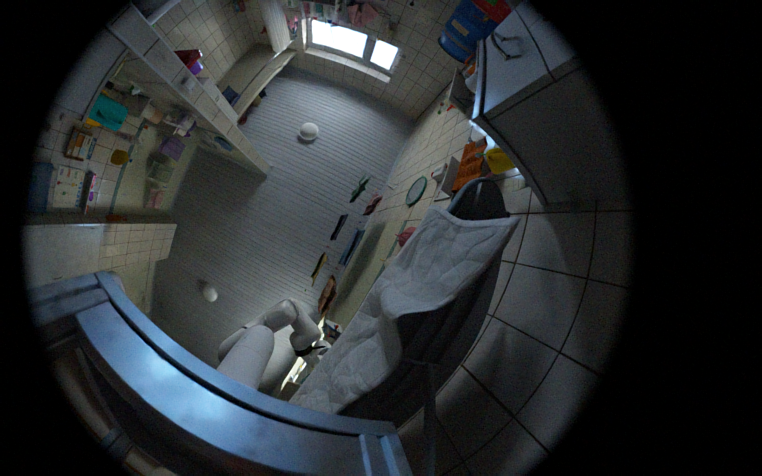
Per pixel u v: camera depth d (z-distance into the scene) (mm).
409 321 270
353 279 1646
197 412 53
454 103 769
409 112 1990
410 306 153
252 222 2095
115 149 795
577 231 139
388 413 280
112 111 247
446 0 376
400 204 1379
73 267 506
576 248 137
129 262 1284
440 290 146
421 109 1812
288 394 1274
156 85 424
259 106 1992
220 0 579
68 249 445
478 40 435
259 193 2077
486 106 197
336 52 1542
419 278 192
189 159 1951
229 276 2122
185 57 406
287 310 513
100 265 852
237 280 2131
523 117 144
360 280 1451
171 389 55
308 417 86
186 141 1717
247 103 1614
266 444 55
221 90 1572
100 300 58
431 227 218
